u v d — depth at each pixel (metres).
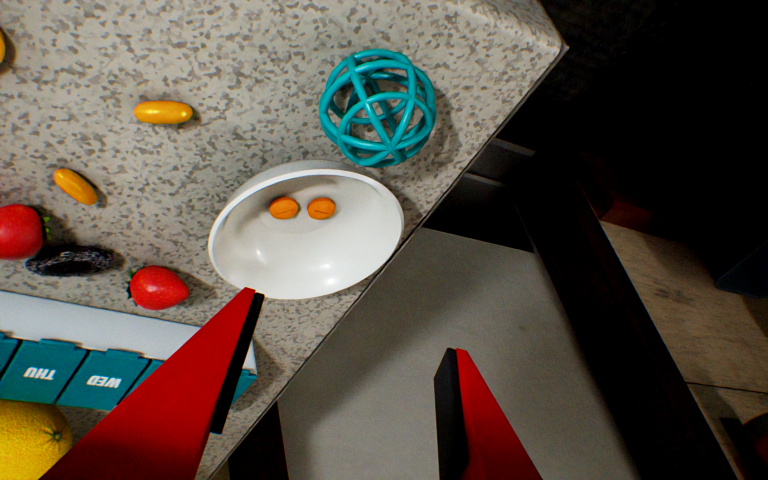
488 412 0.133
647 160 1.826
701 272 1.786
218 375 0.116
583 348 1.502
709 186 1.645
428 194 0.373
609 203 1.663
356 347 1.179
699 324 1.606
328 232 0.365
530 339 1.435
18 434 0.385
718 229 1.603
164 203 0.337
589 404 1.398
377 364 1.178
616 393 1.414
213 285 0.390
